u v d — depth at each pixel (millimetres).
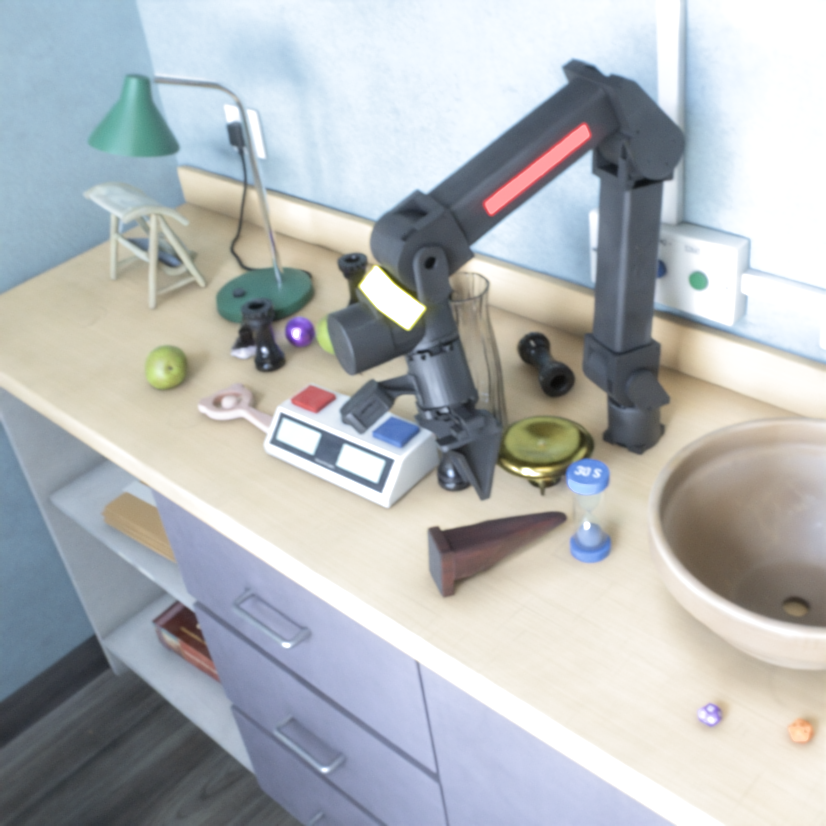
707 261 1175
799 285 1138
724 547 1010
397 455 1161
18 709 2095
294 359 1449
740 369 1240
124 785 1983
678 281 1220
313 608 1214
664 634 974
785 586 990
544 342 1339
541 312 1433
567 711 918
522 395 1313
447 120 1401
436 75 1371
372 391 976
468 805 1199
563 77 1229
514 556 1084
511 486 1174
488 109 1339
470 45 1303
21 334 1611
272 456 1274
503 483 1180
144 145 1340
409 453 1164
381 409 984
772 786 830
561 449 1131
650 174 980
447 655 988
